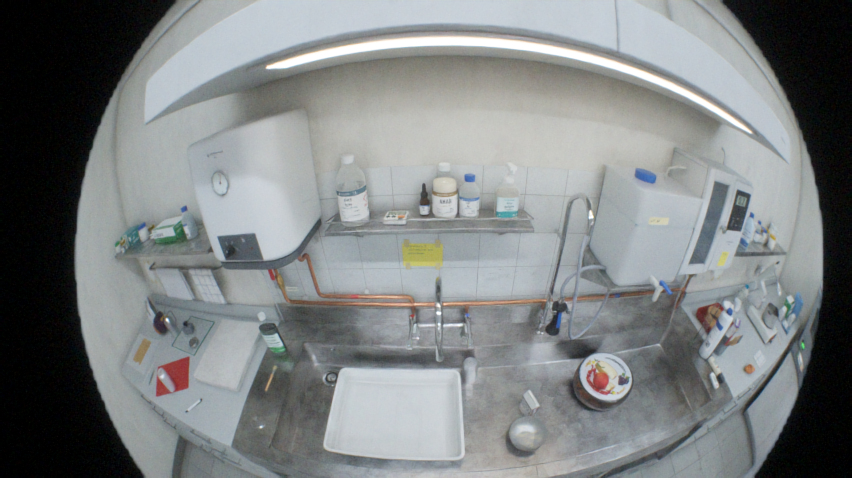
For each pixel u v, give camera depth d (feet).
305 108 2.627
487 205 3.340
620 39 1.025
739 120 1.235
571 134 2.874
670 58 1.021
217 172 1.950
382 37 1.183
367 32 1.074
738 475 2.051
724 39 1.549
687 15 1.621
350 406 3.581
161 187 2.832
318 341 3.945
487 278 3.904
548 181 3.182
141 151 2.371
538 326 4.088
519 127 2.851
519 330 4.186
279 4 0.863
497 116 2.789
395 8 0.989
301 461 2.385
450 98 2.681
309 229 2.970
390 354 4.021
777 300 3.864
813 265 2.015
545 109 2.733
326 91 2.551
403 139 2.905
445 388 3.908
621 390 3.344
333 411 3.278
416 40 1.266
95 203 1.620
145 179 2.674
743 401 3.699
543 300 3.980
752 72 1.627
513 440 3.160
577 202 3.323
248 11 0.829
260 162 2.053
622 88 2.519
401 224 3.014
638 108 2.630
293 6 0.893
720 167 2.414
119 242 2.665
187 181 2.878
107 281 2.302
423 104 2.708
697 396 2.940
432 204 3.085
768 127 1.030
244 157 1.950
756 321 3.386
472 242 3.601
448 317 4.211
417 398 3.760
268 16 0.892
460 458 2.813
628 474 3.753
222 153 1.887
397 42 1.286
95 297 1.706
